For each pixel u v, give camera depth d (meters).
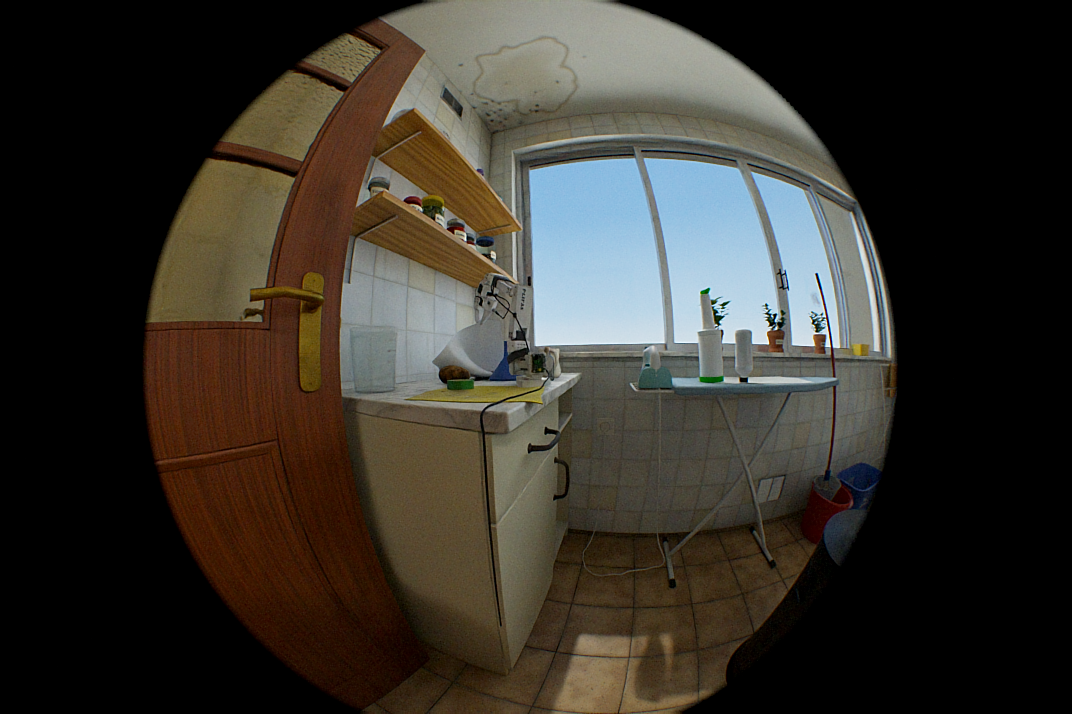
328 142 0.247
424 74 0.569
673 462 1.052
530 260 1.371
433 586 0.402
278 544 0.204
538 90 0.884
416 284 0.824
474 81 0.786
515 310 0.631
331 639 0.194
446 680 0.324
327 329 0.340
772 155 0.620
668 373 0.727
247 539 0.154
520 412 0.363
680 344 1.092
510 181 1.267
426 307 0.883
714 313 0.955
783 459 0.807
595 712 0.181
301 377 0.295
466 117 0.977
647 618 0.547
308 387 0.306
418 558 0.405
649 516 1.092
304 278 0.287
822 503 0.456
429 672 0.345
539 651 0.480
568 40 0.459
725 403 0.954
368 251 0.611
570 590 0.784
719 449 0.965
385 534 0.436
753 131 0.629
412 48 0.272
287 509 0.241
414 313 0.824
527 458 0.473
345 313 0.562
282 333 0.265
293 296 0.238
